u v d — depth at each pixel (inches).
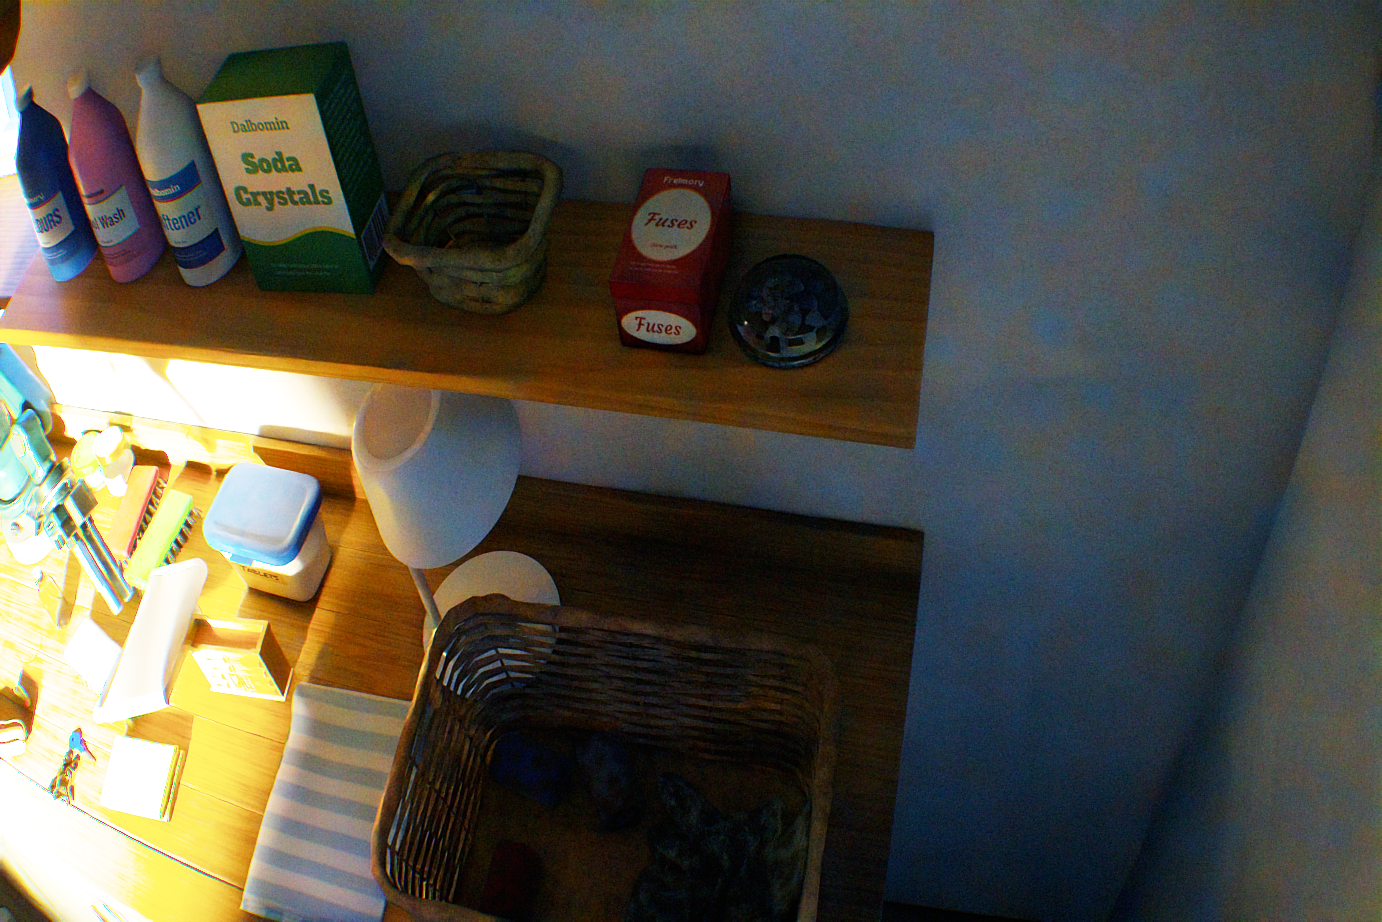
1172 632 54.61
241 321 44.27
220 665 54.32
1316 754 37.36
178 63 45.60
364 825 50.91
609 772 48.95
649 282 38.39
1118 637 55.90
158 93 40.67
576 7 40.05
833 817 49.29
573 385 39.96
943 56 37.77
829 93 39.99
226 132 39.71
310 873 49.57
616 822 48.84
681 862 46.63
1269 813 42.58
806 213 43.80
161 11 43.71
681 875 47.66
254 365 43.57
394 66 43.57
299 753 53.32
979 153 39.97
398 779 43.66
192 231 43.99
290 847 50.41
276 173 40.67
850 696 52.65
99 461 62.74
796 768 49.63
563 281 43.14
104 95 47.72
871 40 38.12
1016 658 59.07
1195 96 35.68
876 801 49.48
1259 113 35.13
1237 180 37.25
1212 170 37.36
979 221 41.92
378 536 61.07
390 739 52.89
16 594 61.45
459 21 41.52
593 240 44.32
